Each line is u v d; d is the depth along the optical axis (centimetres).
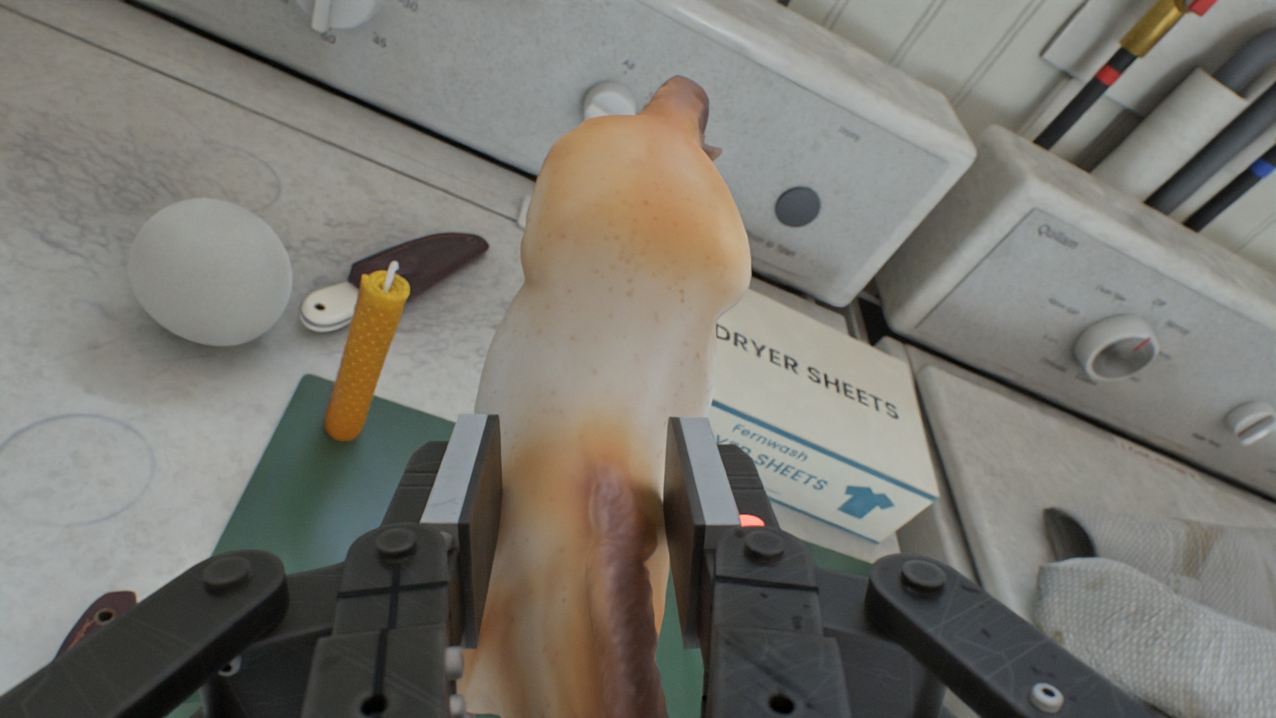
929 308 67.7
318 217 47.4
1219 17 70.1
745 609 8.6
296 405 37.8
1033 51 73.9
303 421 37.4
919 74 76.0
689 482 11.4
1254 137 72.7
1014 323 68.0
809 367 49.5
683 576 11.4
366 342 32.7
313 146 51.8
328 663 7.0
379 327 32.1
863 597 9.7
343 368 34.3
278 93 53.9
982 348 70.3
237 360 38.2
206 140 47.6
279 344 39.9
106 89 46.7
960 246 64.0
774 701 6.9
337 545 34.1
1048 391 73.9
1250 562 55.1
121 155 43.7
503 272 51.8
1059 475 61.9
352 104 56.9
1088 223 61.0
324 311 40.4
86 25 49.7
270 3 52.3
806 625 8.4
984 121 79.0
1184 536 53.7
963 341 69.8
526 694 12.1
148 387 35.2
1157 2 66.3
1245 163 79.8
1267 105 70.9
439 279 47.4
